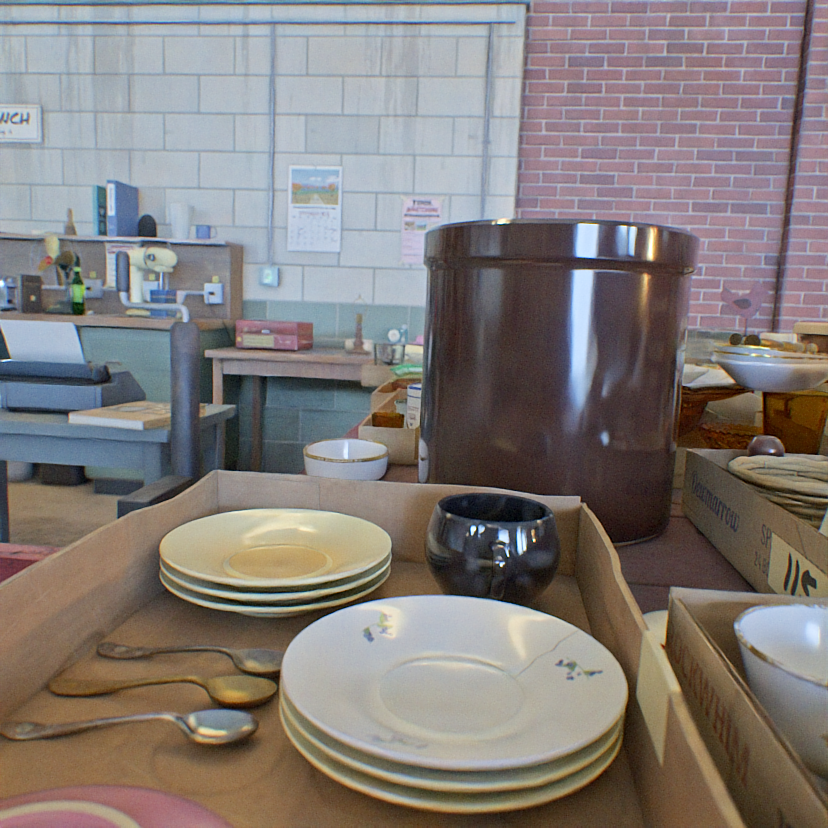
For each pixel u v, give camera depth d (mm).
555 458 585
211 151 4073
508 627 360
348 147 3988
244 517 519
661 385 603
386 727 282
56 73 4107
